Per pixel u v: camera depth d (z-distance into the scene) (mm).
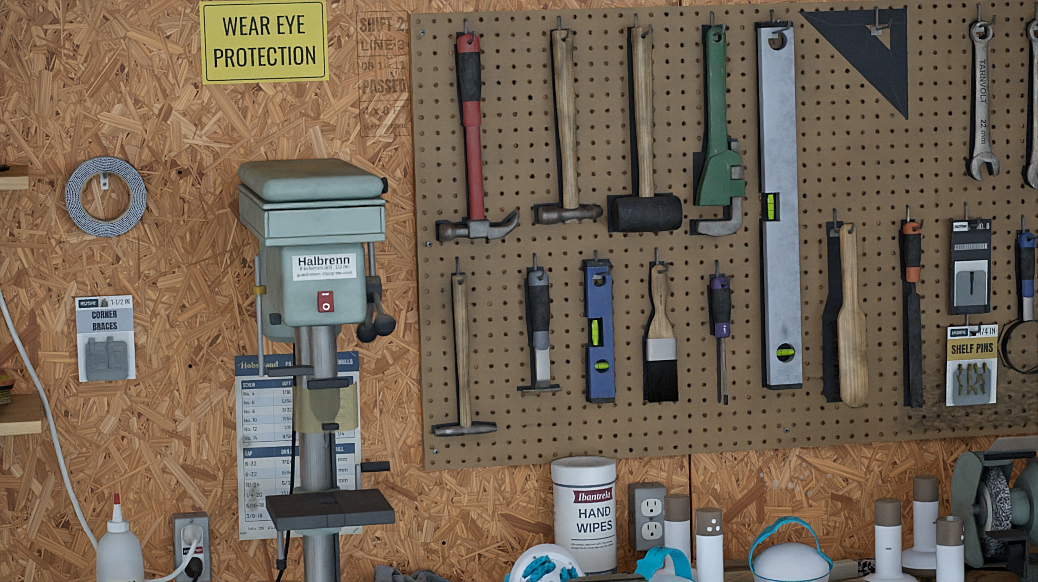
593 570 4008
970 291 4172
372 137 4004
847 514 4225
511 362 4061
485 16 3992
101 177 3927
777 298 4089
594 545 4004
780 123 4070
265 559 4044
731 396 4138
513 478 4108
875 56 4122
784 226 4083
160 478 3997
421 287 4019
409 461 4072
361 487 4059
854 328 4072
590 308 4050
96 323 3925
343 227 3511
